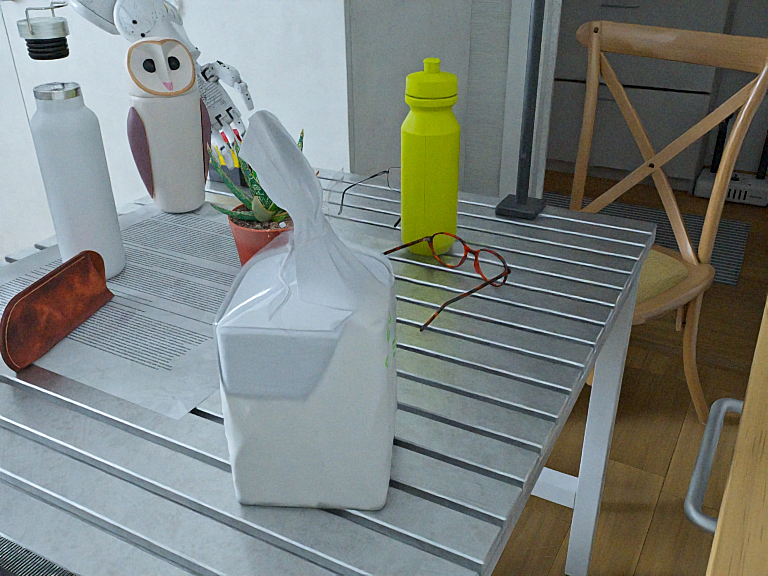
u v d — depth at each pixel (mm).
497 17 1771
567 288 867
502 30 1778
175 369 724
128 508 558
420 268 920
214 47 1507
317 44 1380
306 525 540
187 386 698
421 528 536
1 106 1950
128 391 692
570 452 1673
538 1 946
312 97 1436
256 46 1453
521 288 878
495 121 1884
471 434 630
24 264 943
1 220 2181
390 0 1450
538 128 1846
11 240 2199
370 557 513
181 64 1020
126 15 1057
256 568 505
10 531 539
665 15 2891
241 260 852
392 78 1527
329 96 1415
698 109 2972
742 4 2979
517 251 964
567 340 772
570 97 3210
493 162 1934
